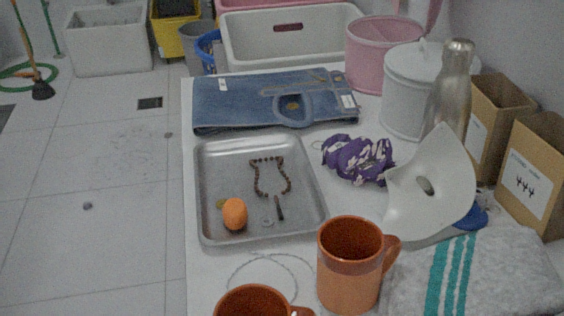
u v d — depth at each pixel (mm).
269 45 1659
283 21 1628
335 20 1657
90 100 2969
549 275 621
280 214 780
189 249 740
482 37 994
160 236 2019
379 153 850
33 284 1831
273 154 929
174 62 3379
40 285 1826
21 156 2507
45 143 2599
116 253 1948
